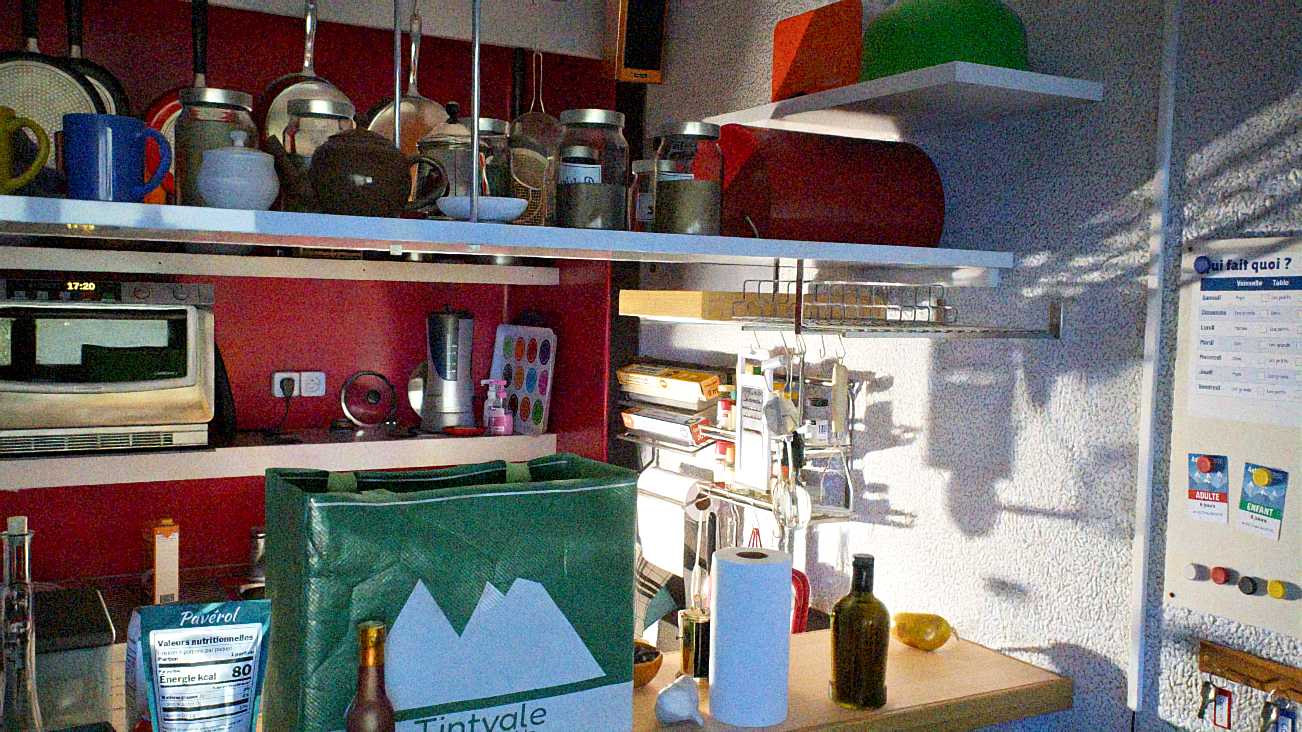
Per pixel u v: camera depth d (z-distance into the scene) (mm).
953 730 1606
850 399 2146
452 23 2748
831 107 1762
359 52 3233
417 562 1277
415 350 3368
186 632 1215
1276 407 1440
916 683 1676
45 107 2223
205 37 2432
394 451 3010
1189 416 1542
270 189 1324
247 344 3140
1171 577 1568
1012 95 1630
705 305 1847
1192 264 1536
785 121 1910
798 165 1761
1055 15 1739
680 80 2672
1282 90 1441
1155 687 1603
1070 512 1722
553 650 1366
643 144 2808
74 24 2312
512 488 1362
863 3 1912
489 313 3471
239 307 3123
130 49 2956
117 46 2941
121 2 2939
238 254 2914
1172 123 1571
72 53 2315
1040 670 1753
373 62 3253
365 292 3285
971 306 1888
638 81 2669
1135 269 1621
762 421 2062
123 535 3024
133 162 1270
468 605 1306
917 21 1642
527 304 3404
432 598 1285
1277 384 1439
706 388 2436
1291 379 1424
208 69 3047
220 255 2774
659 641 2782
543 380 3172
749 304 1888
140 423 2626
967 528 1902
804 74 2023
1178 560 1559
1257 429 1461
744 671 1484
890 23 1672
